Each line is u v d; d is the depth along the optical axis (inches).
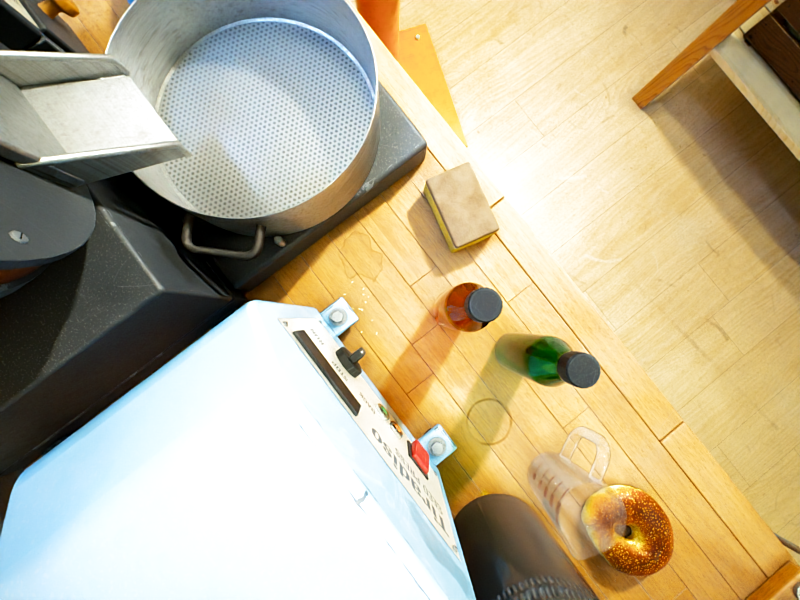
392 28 36.06
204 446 7.02
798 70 38.66
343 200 14.52
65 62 10.19
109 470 7.44
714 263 51.28
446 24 52.79
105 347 10.94
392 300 16.91
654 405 16.84
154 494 6.93
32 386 10.11
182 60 15.40
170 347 14.80
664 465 16.67
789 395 50.28
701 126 52.57
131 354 12.71
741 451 49.65
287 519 6.94
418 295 16.95
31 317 10.17
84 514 7.04
